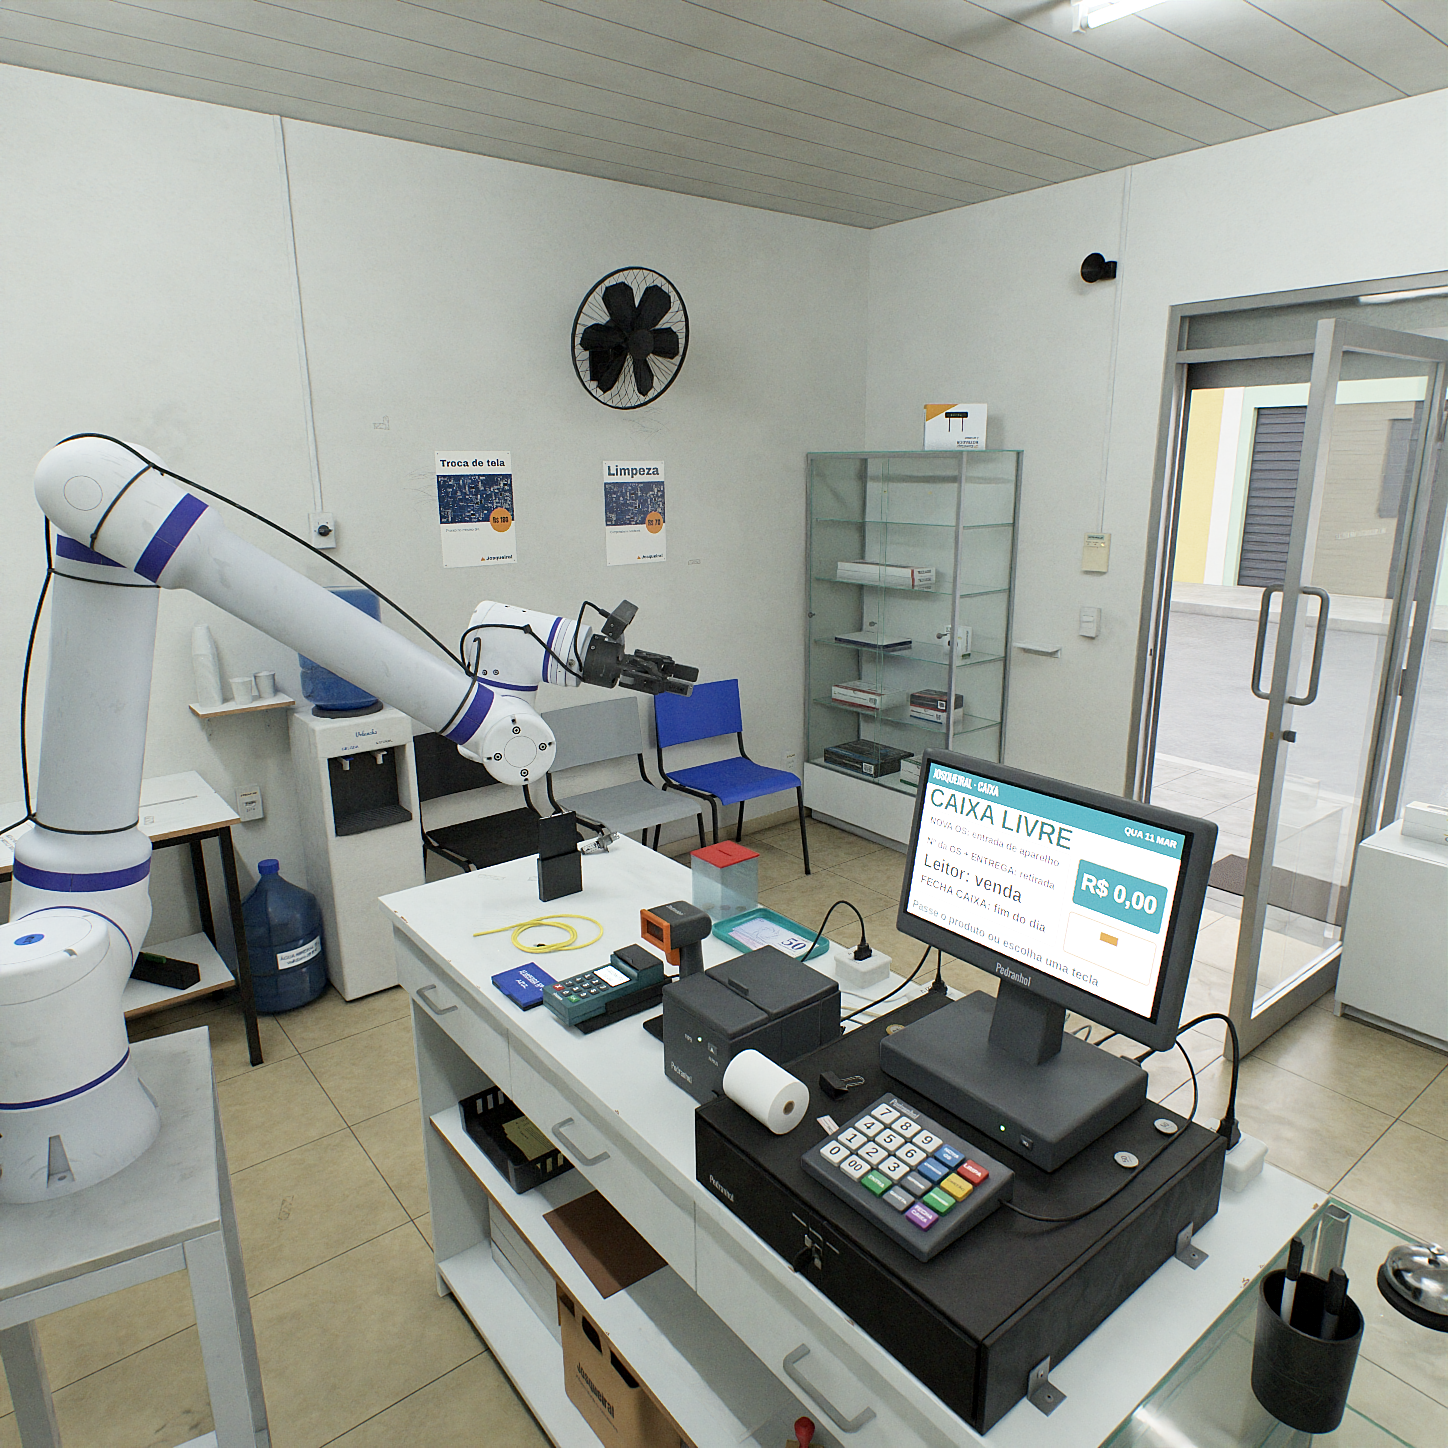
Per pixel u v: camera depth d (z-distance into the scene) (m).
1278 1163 2.577
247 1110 2.822
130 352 2.943
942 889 1.209
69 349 2.851
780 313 4.412
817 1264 0.993
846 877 4.361
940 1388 0.883
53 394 2.847
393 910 1.885
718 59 2.658
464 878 2.027
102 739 1.284
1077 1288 0.919
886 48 2.596
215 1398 1.177
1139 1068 1.133
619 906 1.894
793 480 4.642
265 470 3.230
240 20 2.402
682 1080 1.330
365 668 1.263
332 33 2.478
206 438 3.108
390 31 2.470
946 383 4.450
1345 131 3.123
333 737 3.161
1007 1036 1.168
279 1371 2.010
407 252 3.378
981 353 4.284
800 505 4.698
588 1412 1.786
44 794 1.290
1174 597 12.942
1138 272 3.701
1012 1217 0.975
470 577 3.738
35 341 2.799
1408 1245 1.010
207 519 1.168
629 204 3.857
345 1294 2.195
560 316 3.766
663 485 4.194
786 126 3.197
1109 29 2.492
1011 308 4.136
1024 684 4.384
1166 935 0.996
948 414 4.123
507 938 1.771
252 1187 2.521
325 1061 3.050
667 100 2.958
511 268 3.613
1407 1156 2.599
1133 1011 1.022
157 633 3.125
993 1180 0.981
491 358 3.630
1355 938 3.153
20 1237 1.107
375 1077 2.969
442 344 3.510
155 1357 2.043
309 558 3.366
